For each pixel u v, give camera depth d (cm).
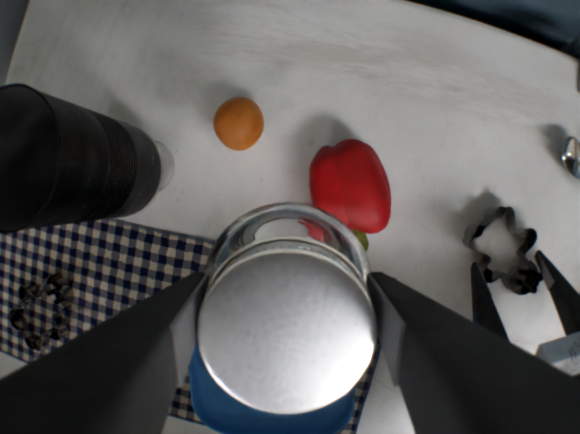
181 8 42.8
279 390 11.2
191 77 43.1
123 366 6.9
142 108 43.4
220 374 11.1
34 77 43.9
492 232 42.4
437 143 42.3
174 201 43.6
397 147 42.5
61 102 26.5
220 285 10.9
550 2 46.0
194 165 43.4
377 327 11.9
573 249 42.0
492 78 41.7
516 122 41.8
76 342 7.6
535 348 42.6
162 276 43.9
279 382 11.1
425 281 42.9
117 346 7.7
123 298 44.2
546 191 41.9
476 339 8.0
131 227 43.9
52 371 6.3
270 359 11.1
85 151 27.0
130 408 6.3
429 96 42.1
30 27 43.7
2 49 53.0
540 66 41.3
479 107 41.9
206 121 43.2
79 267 44.3
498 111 41.8
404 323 9.4
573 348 26.6
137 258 44.0
